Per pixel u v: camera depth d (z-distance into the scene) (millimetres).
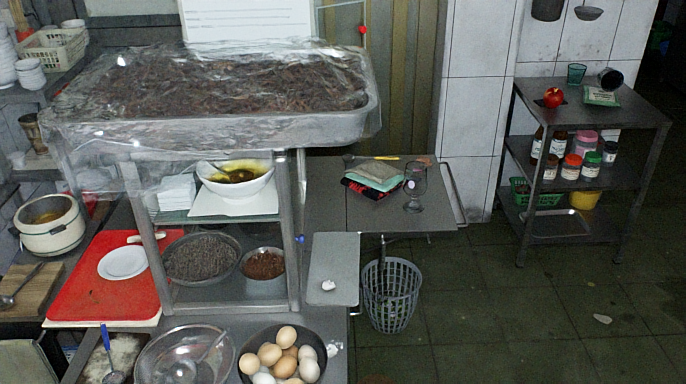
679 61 3951
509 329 2120
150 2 2295
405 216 1667
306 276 1442
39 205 1585
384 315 2091
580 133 2294
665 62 4122
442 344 2067
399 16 2304
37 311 1332
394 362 1996
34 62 1856
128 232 1602
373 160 1933
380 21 2329
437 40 2338
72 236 1528
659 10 4687
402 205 1718
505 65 2251
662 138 2066
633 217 2281
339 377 1165
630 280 2341
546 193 2649
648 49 4449
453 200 2636
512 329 2120
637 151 3319
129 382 1137
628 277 2358
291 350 1159
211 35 1322
